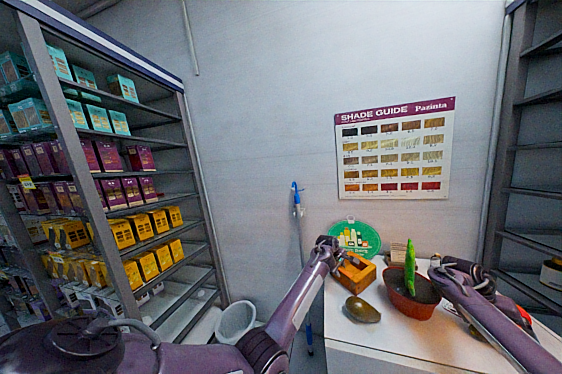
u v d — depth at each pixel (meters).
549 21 0.456
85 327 0.124
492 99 0.529
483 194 0.588
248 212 0.878
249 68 0.714
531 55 0.457
